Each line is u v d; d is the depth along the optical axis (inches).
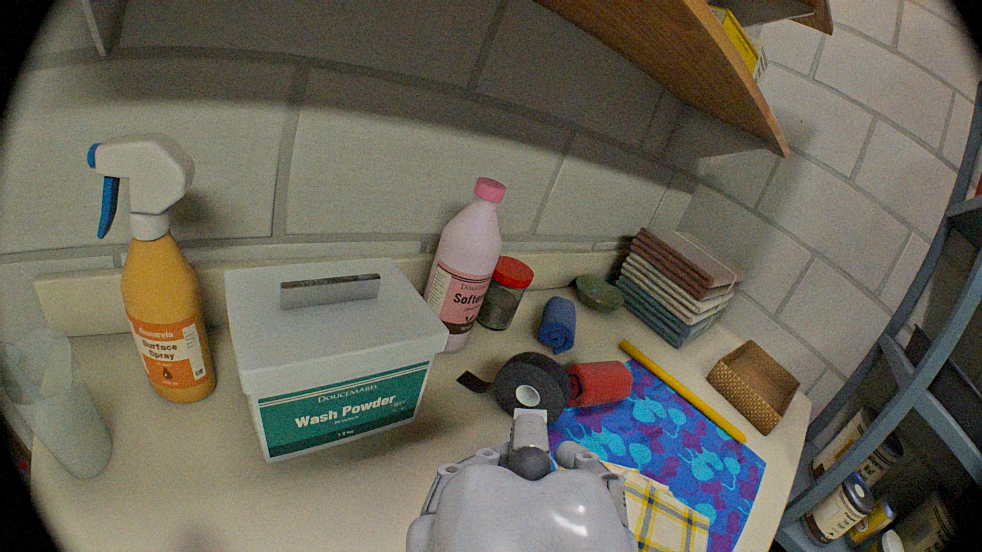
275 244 14.77
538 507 4.66
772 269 30.96
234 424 10.61
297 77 11.46
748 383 25.76
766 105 15.32
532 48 16.56
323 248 16.38
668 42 12.72
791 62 26.20
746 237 32.94
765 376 27.81
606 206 28.24
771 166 30.08
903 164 19.02
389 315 11.66
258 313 9.40
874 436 12.83
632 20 12.02
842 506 14.42
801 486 20.56
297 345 9.09
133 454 7.23
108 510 5.06
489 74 16.23
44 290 6.76
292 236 15.11
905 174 19.01
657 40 13.19
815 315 27.49
